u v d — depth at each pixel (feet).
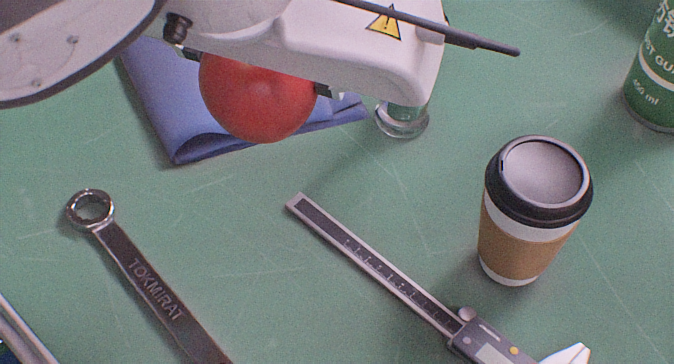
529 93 2.660
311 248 2.360
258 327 2.238
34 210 2.381
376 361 2.207
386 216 2.421
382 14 1.468
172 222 2.381
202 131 2.448
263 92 1.821
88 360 2.176
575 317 2.294
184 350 2.180
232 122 1.867
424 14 1.554
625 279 2.356
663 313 2.312
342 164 2.501
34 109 2.548
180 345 2.186
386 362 2.207
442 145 2.550
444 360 2.217
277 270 2.322
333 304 2.280
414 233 2.398
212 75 1.849
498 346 2.196
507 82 2.678
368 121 2.582
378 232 2.394
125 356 2.185
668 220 2.455
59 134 2.509
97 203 2.401
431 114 2.605
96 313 2.239
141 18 1.159
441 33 1.487
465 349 2.188
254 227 2.385
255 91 1.820
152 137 2.518
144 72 2.570
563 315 2.295
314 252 2.354
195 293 2.278
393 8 1.527
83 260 2.312
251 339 2.221
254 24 1.430
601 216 2.452
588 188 2.068
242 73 1.825
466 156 2.534
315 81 1.748
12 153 2.470
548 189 2.062
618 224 2.441
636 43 2.777
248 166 2.483
